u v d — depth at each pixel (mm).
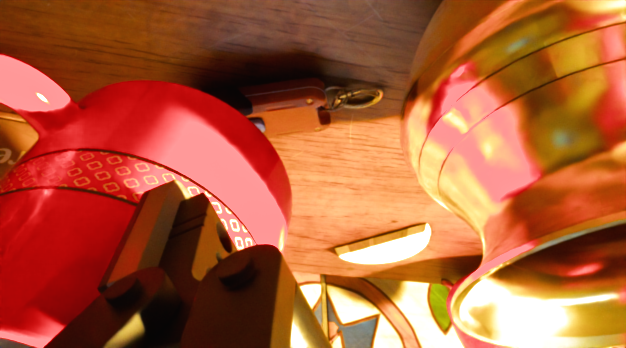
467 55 164
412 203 352
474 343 401
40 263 119
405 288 500
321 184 330
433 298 503
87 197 136
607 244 220
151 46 236
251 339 67
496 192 169
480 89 164
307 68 251
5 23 223
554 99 154
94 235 128
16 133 261
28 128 265
